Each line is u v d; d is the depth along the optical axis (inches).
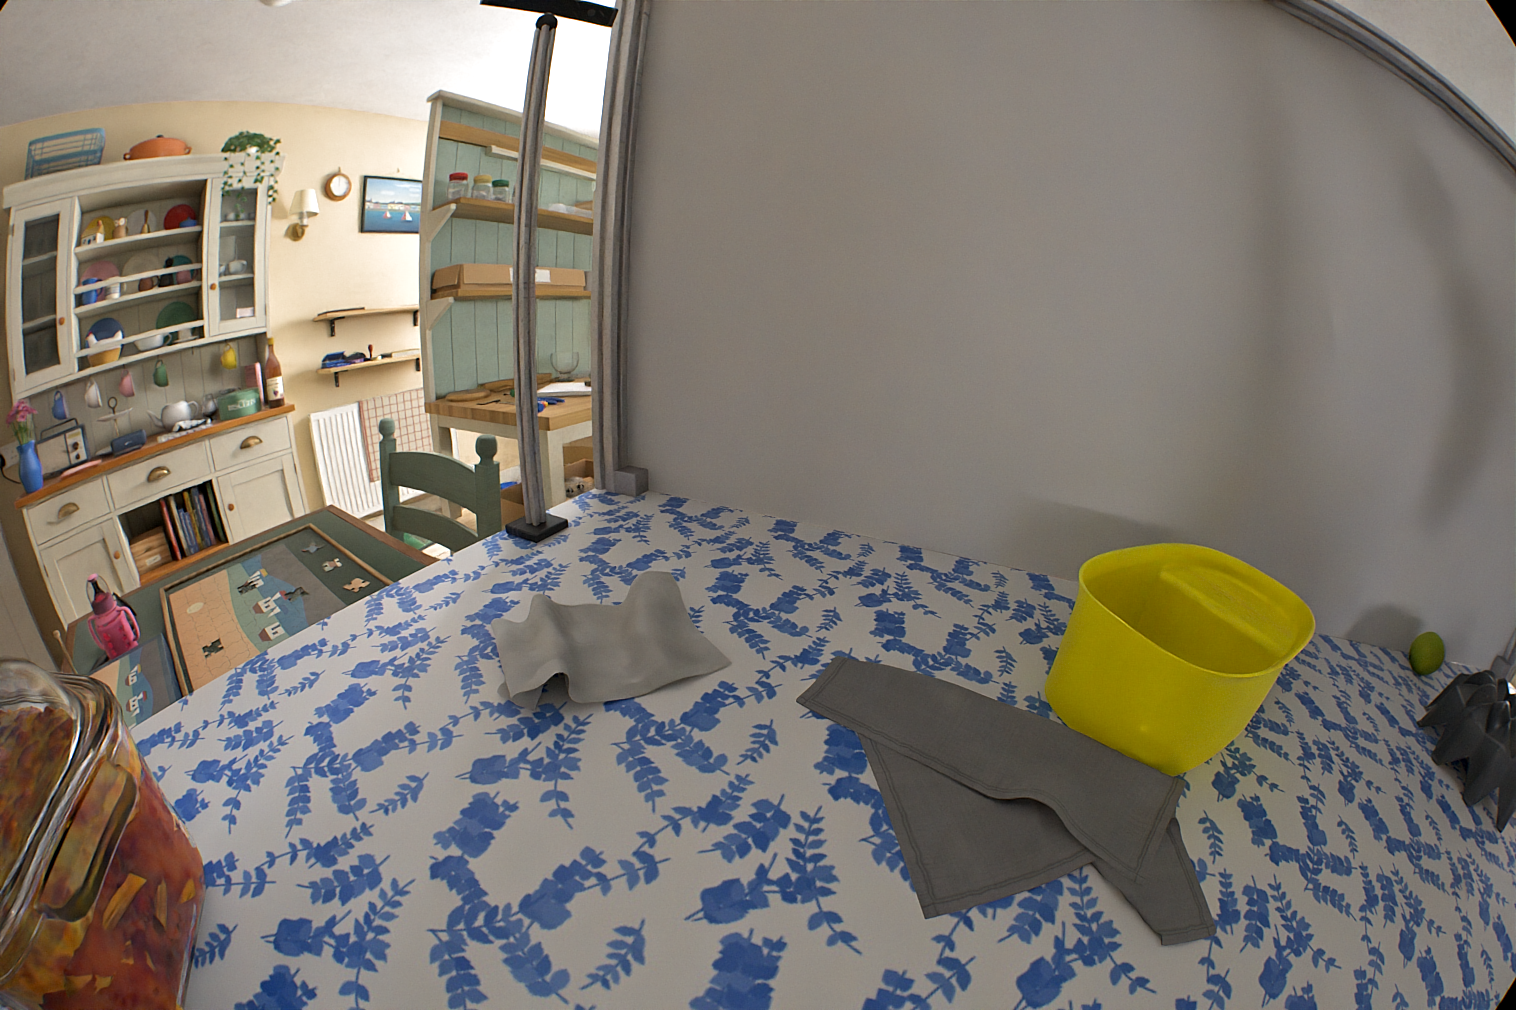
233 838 5.92
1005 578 21.53
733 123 20.68
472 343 56.00
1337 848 5.05
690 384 26.68
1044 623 17.91
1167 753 9.38
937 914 7.52
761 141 20.56
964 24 14.43
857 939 7.19
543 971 6.05
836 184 20.05
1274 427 14.48
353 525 34.19
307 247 61.09
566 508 26.76
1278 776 8.41
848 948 7.02
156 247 33.00
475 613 16.70
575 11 14.62
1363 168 6.93
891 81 17.06
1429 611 9.88
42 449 19.74
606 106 21.25
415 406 92.28
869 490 24.50
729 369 25.47
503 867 8.01
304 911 5.34
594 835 9.22
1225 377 15.20
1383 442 10.90
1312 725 9.72
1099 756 10.21
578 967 6.28
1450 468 7.96
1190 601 13.92
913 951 6.82
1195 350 15.59
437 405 50.59
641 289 25.97
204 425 44.73
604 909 7.56
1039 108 14.90
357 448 81.47
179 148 26.64
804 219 21.27
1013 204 17.21
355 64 42.14
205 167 31.75
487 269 48.04
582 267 70.17
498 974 5.75
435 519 35.29
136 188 22.87
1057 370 18.89
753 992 6.17
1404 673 9.87
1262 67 8.10
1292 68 7.01
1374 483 11.69
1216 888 6.12
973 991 5.79
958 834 9.39
